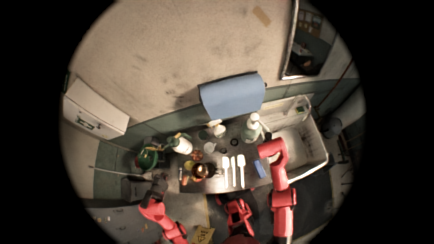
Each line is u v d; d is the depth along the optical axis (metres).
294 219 0.710
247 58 0.370
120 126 0.506
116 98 0.430
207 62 0.378
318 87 0.521
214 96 0.389
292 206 0.224
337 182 0.622
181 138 0.745
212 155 0.794
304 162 0.748
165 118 0.717
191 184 0.714
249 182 0.616
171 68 0.375
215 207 1.207
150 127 0.809
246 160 0.703
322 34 0.156
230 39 0.291
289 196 0.245
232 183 0.647
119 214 0.572
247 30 0.255
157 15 0.168
